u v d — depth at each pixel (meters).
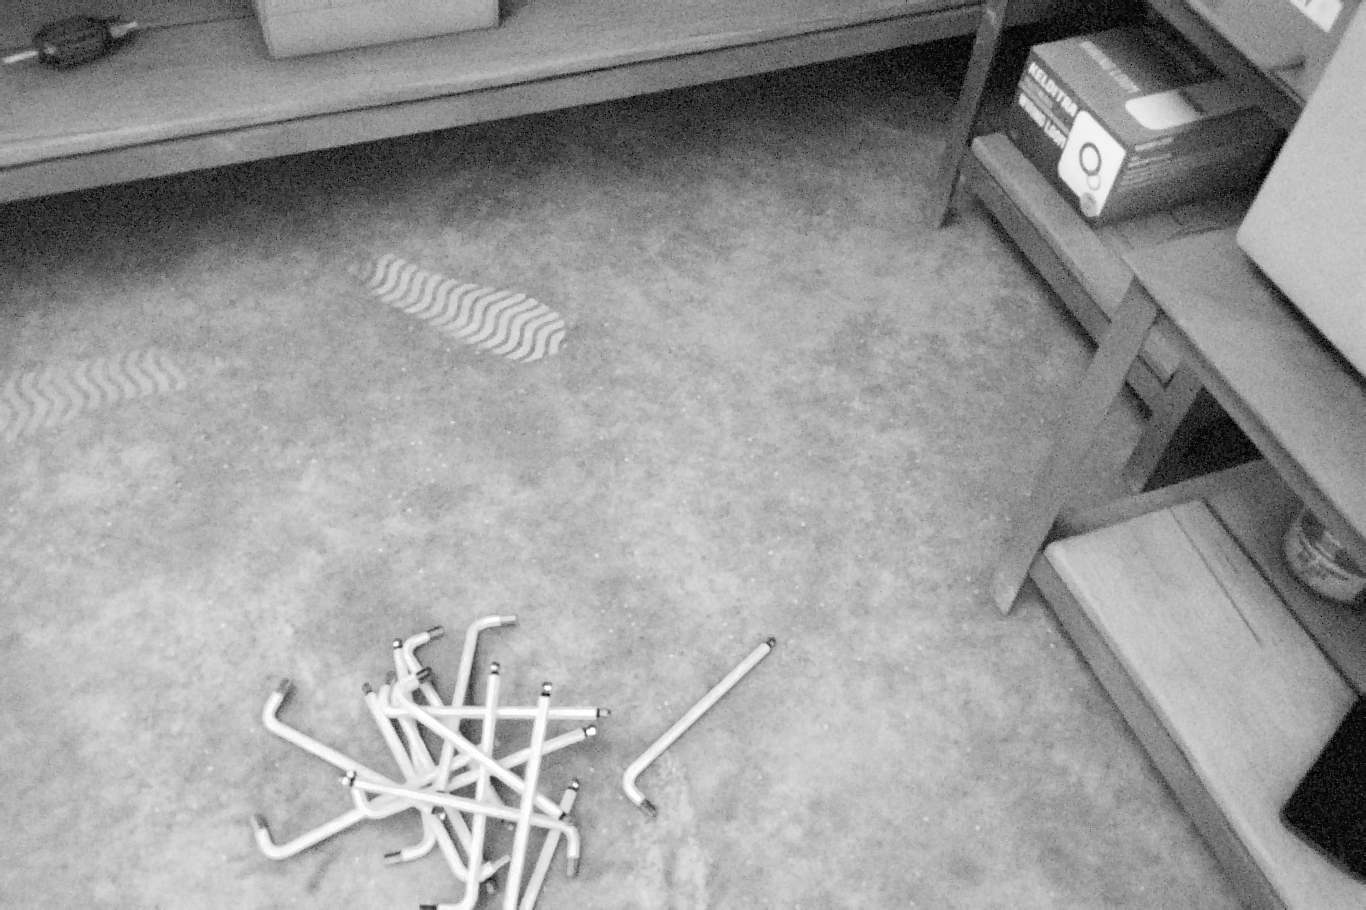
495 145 1.574
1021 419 1.343
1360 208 0.763
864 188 1.567
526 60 1.318
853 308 1.433
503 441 1.279
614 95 1.367
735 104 1.659
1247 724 0.997
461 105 1.307
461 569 1.180
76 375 1.299
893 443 1.311
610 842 1.028
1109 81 1.305
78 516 1.192
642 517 1.231
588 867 1.014
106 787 1.032
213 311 1.367
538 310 1.400
